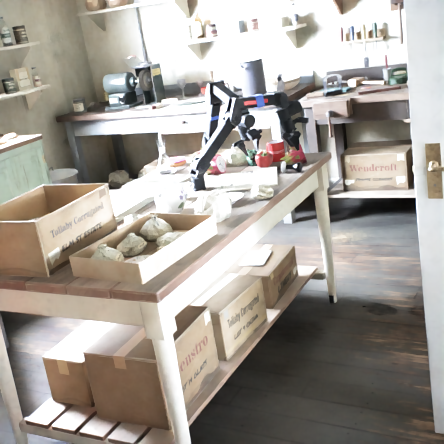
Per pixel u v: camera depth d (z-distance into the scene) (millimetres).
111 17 5630
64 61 5628
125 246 2269
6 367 2514
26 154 4449
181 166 3474
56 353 2582
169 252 2143
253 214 2521
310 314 3380
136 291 1995
